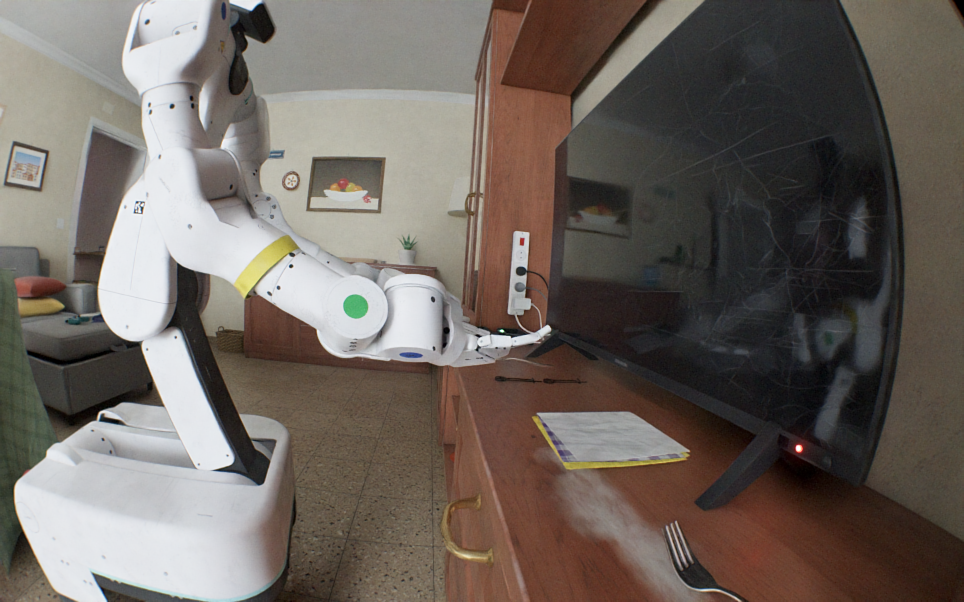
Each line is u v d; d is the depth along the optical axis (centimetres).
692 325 42.4
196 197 34.4
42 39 89.9
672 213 47.4
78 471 39.4
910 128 13.2
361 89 302.0
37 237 159.6
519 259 138.1
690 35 35.7
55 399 101.3
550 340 96.8
